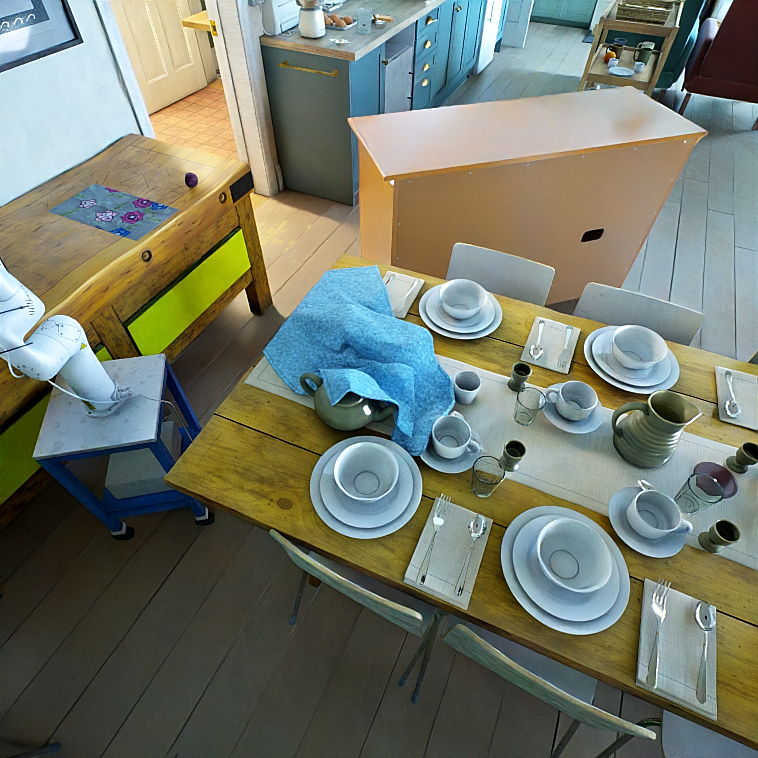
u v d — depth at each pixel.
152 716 1.428
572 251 2.242
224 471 1.114
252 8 2.598
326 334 1.354
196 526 1.805
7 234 1.656
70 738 1.393
